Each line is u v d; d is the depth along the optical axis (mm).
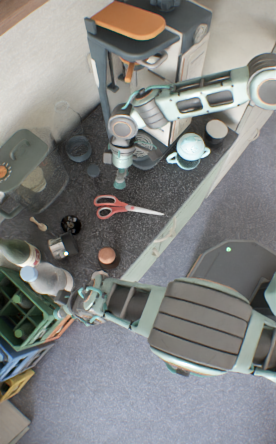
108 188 989
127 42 550
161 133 953
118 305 463
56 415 1564
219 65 899
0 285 1399
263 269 1537
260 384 1592
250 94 562
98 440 1519
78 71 880
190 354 278
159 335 303
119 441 1517
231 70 589
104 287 512
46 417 1560
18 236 950
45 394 1602
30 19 604
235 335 293
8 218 893
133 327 384
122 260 924
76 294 667
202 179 993
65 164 1017
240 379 1607
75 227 939
